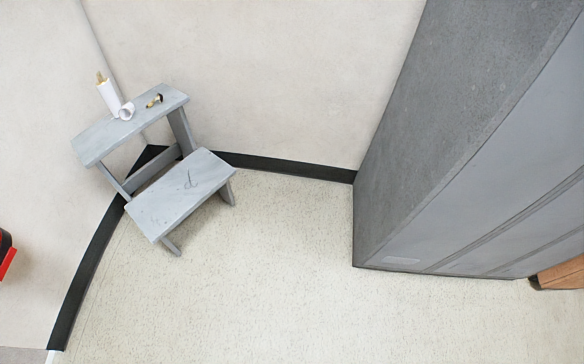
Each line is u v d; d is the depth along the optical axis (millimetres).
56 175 622
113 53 689
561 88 175
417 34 490
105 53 689
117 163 934
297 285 858
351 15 513
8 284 452
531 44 167
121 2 525
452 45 341
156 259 896
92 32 607
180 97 694
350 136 889
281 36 604
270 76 729
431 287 839
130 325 740
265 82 752
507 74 216
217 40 637
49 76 507
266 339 745
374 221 732
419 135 486
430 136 435
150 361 675
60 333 640
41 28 420
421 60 476
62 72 549
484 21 243
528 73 182
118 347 688
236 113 891
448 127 368
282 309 807
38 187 556
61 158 632
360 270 890
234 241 954
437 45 397
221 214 1024
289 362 702
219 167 850
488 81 255
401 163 577
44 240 594
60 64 532
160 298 809
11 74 385
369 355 707
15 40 360
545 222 406
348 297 830
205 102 862
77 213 740
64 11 468
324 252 933
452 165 351
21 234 504
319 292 842
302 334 756
